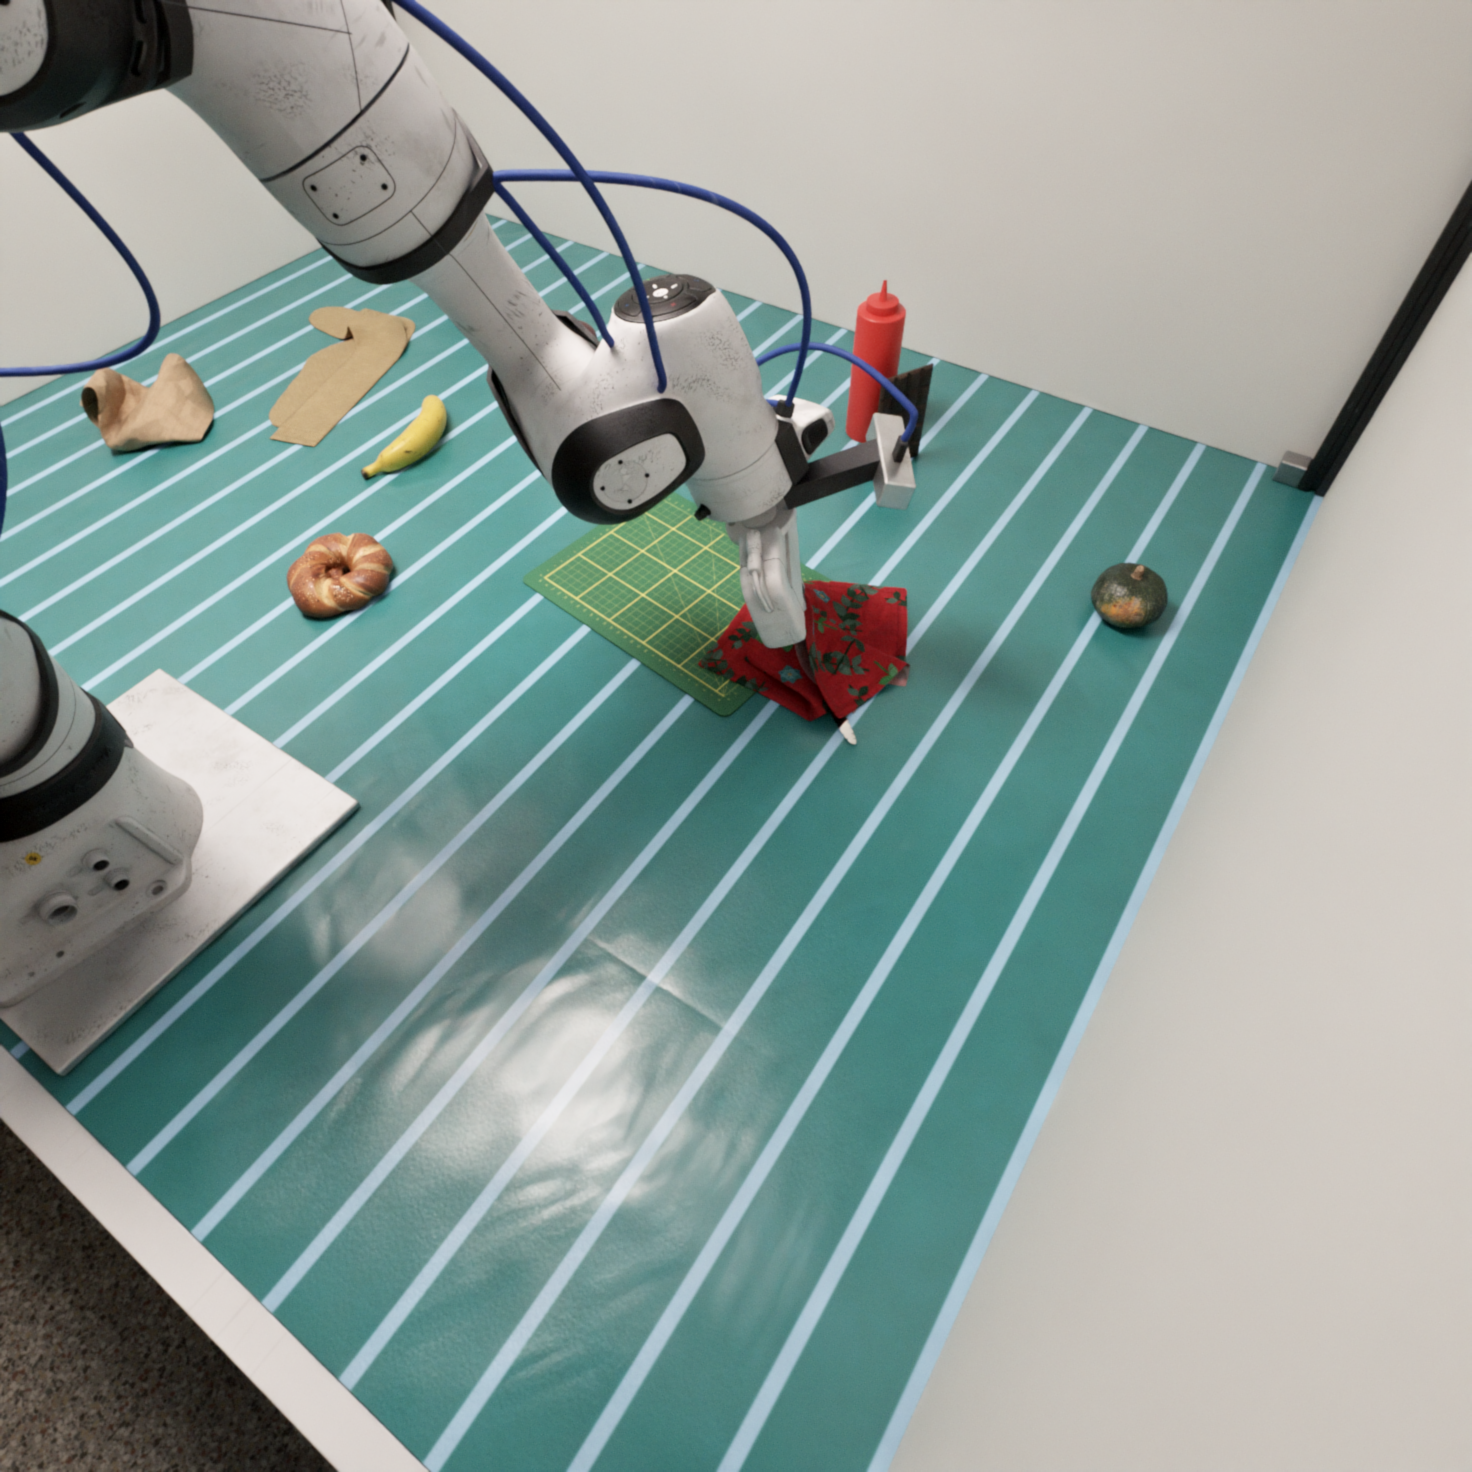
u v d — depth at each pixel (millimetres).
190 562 1032
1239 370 1069
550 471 661
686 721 885
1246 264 995
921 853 793
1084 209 1049
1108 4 915
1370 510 627
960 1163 641
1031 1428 295
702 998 715
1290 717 512
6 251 1158
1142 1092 390
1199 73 910
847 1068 681
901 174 1138
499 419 1197
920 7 1008
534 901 768
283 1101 671
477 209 528
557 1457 544
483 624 968
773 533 764
